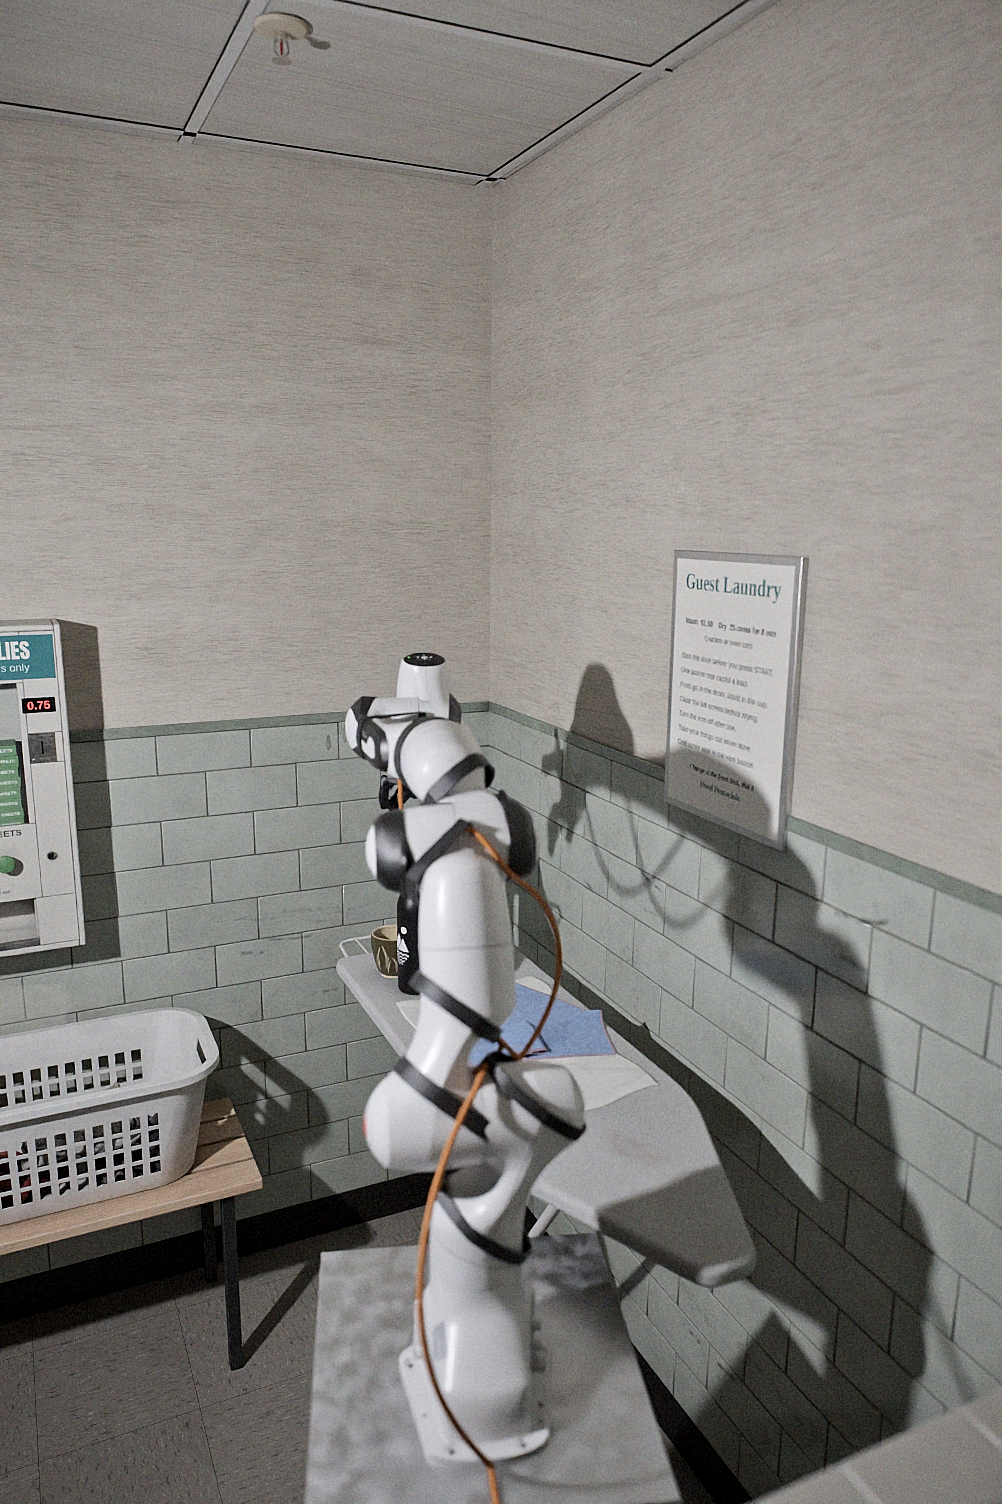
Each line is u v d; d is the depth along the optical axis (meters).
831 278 1.457
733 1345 1.884
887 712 1.431
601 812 2.150
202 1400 2.197
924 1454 0.814
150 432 2.168
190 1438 2.106
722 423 1.698
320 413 2.304
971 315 1.257
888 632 1.417
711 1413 1.968
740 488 1.671
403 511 2.426
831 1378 1.648
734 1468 1.914
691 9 1.525
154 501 2.198
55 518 2.126
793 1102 1.675
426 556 2.471
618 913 2.122
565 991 2.084
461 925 1.214
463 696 2.582
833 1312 1.630
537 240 2.197
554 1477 1.150
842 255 1.435
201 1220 2.560
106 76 1.774
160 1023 2.363
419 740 1.409
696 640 1.791
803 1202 1.673
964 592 1.300
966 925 1.335
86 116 1.946
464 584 2.525
